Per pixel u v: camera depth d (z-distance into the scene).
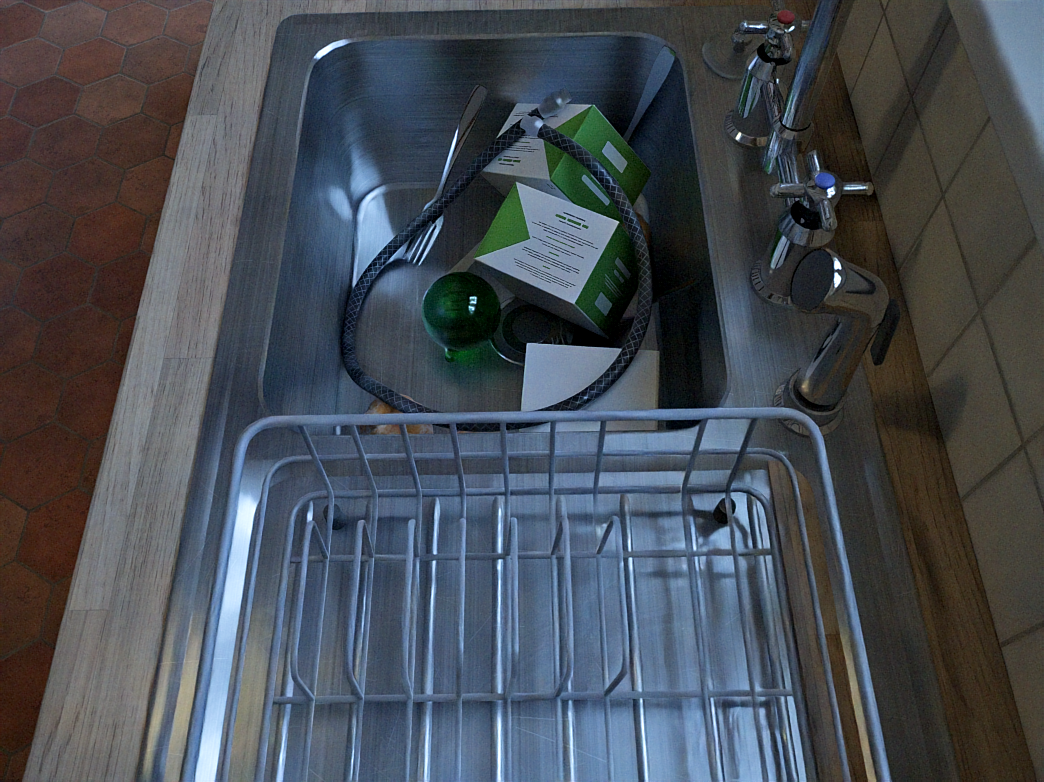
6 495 1.607
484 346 0.902
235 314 0.691
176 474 0.628
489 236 0.836
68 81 2.141
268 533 0.610
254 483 0.624
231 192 0.758
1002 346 0.554
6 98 2.114
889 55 0.717
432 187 1.008
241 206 0.750
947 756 0.527
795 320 0.683
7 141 2.044
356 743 0.518
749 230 0.727
